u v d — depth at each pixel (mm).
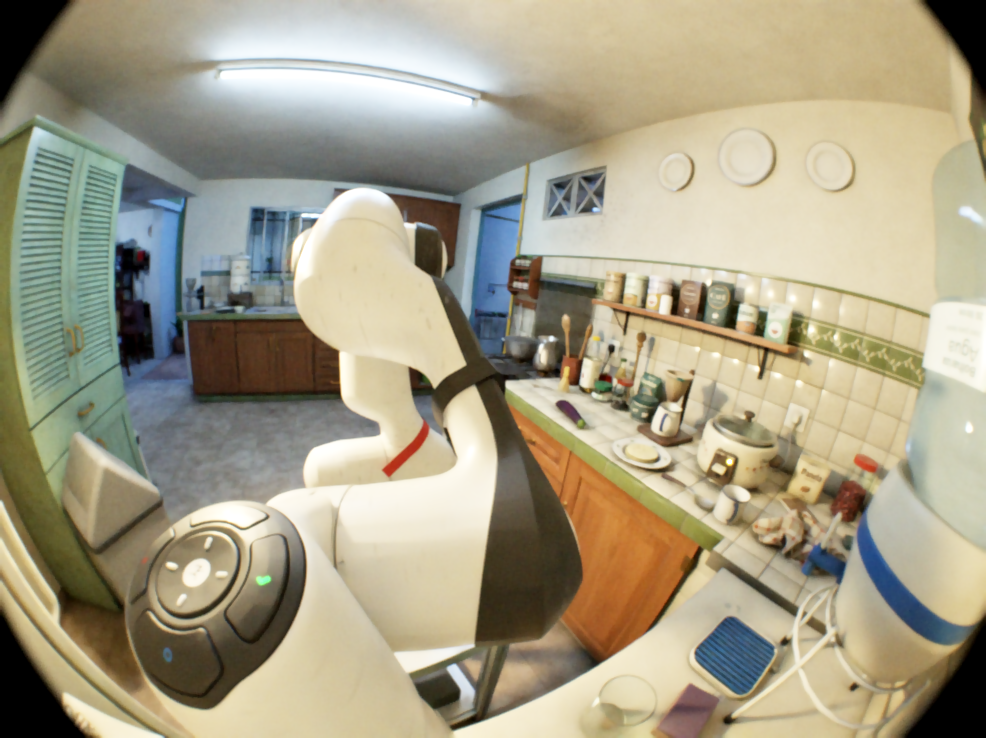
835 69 389
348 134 1828
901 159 369
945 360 109
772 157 827
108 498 472
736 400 1080
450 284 3805
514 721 262
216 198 2514
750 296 1017
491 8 694
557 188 2125
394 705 62
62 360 512
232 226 2700
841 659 117
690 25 569
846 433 676
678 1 486
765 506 697
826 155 638
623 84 1040
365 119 1610
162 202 2735
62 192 357
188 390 2709
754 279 996
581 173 1862
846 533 506
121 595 406
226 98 1030
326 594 65
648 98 1095
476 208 3260
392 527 131
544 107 1389
